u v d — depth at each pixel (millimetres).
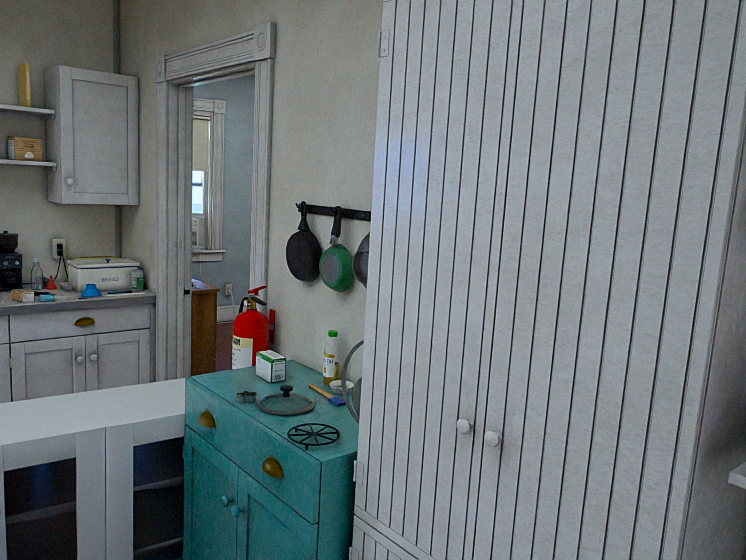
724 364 968
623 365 1019
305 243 2209
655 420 983
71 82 3267
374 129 1973
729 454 1054
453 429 1322
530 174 1135
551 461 1137
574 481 1103
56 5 3445
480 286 1241
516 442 1196
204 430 2039
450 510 1349
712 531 1060
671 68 932
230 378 2155
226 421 1911
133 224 3698
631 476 1020
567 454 1111
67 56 3521
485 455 1258
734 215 897
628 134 992
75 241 3706
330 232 2187
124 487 2097
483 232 1227
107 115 3417
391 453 1483
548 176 1107
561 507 1127
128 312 3383
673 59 929
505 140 1173
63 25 3483
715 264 901
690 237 925
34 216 3541
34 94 3444
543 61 1100
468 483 1299
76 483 2004
